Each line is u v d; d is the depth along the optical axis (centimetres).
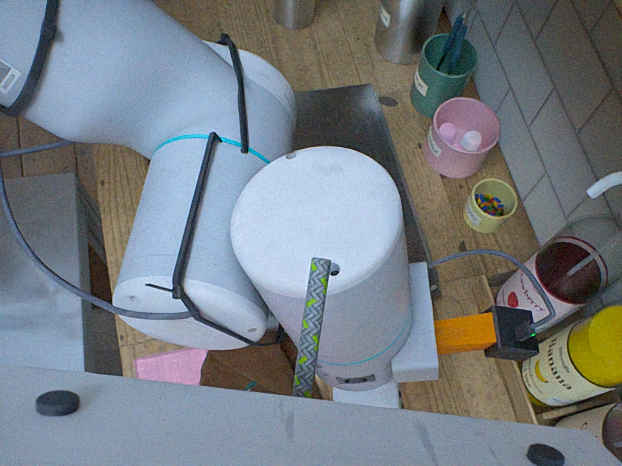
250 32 81.1
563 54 61.4
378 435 8.5
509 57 71.9
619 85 54.2
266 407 8.8
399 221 26.6
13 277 81.5
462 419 9.6
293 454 7.6
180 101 32.0
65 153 172.6
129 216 69.4
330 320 29.1
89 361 81.3
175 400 8.6
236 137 33.4
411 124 78.7
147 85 30.1
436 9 73.9
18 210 85.0
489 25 74.9
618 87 54.4
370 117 76.3
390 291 29.6
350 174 27.4
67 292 81.6
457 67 77.8
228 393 9.1
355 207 26.5
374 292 28.1
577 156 62.7
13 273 81.7
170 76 30.8
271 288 26.7
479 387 66.9
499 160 78.3
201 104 32.7
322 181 27.5
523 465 8.3
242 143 33.1
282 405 9.0
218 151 32.6
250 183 28.8
